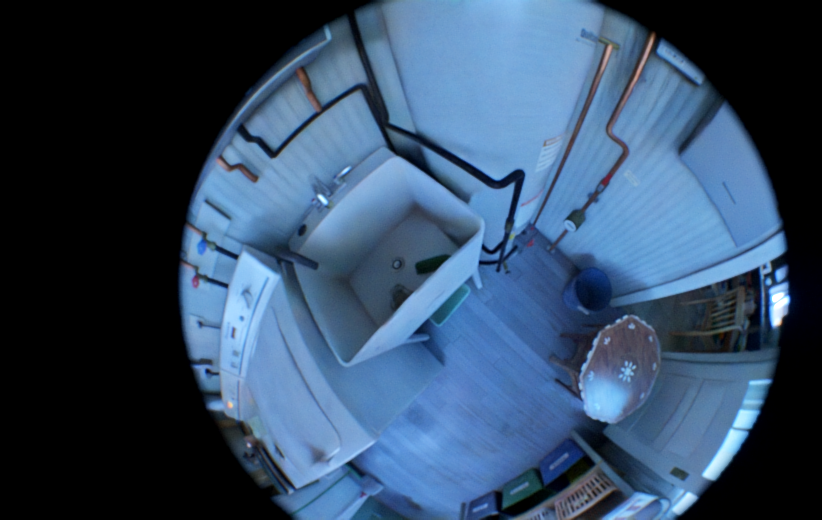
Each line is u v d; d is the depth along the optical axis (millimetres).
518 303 1278
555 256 1351
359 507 526
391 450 1010
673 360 961
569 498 503
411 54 142
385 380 542
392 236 793
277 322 334
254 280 279
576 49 112
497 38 108
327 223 495
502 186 344
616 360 689
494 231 829
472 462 1009
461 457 1020
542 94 234
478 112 282
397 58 158
